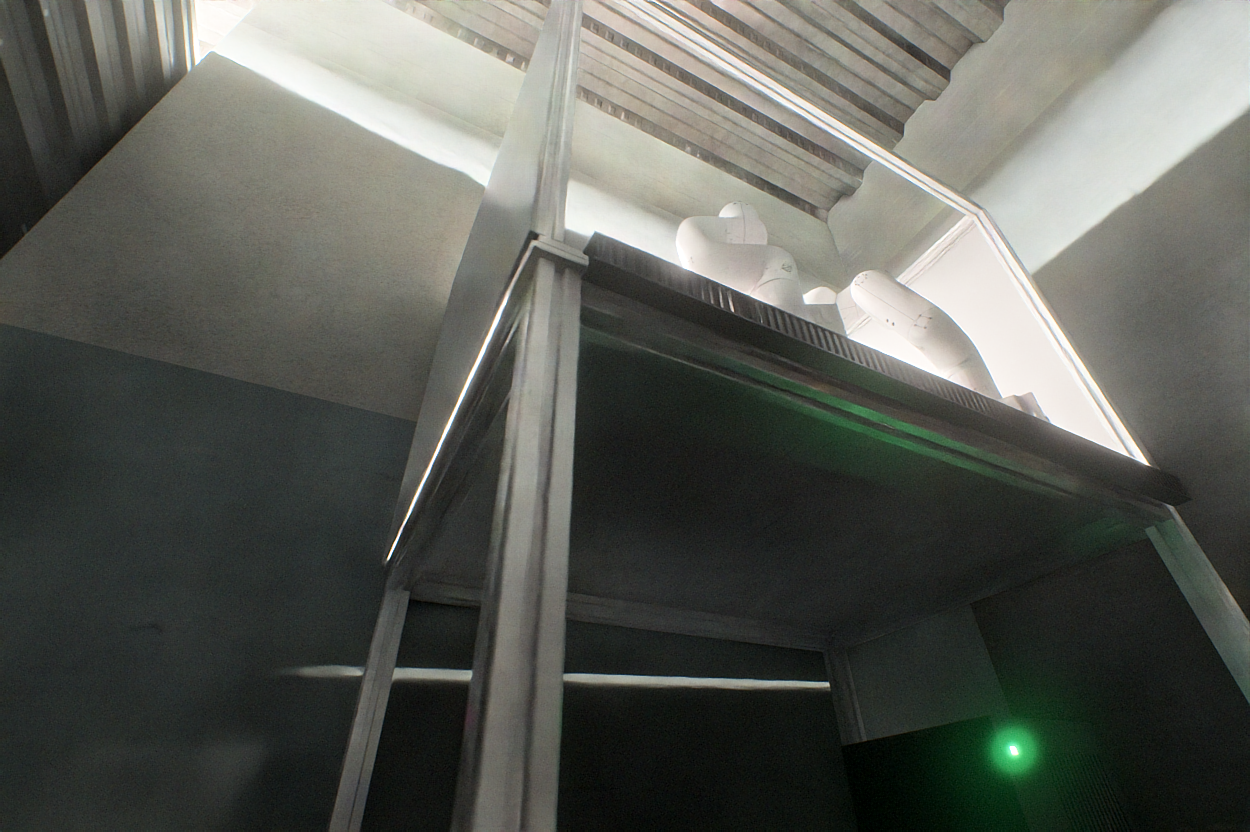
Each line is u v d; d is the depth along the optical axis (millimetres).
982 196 2568
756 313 640
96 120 1527
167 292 1372
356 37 2313
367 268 1693
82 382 1184
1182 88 1945
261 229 1595
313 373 1432
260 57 1982
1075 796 775
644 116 3076
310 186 1765
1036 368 1354
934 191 1521
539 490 436
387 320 1624
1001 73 2651
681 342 612
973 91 2774
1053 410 1294
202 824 919
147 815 897
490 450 760
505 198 904
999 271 1510
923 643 1914
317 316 1526
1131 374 1861
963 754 798
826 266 3208
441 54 2544
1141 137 2023
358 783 946
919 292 1733
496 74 2673
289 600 1143
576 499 967
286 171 1753
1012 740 776
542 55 1008
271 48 2035
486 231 1074
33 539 1014
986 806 756
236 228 1559
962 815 779
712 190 3064
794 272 912
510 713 333
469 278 1143
